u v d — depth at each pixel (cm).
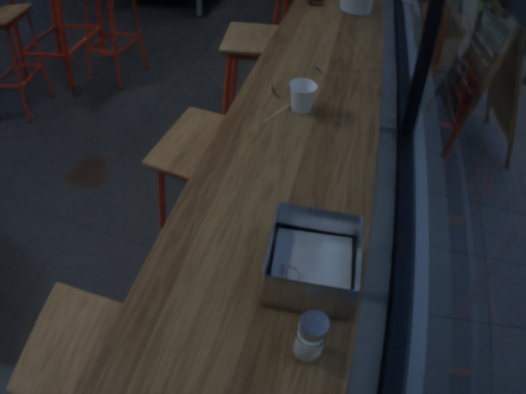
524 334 165.4
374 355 99.2
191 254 67.6
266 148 87.6
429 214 222.1
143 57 313.1
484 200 231.7
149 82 306.3
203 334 57.5
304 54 119.2
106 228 204.9
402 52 216.2
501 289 185.4
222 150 86.6
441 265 197.0
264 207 75.8
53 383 75.1
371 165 85.4
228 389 51.6
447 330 170.3
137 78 310.5
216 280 64.3
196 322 58.8
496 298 181.6
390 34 240.9
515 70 217.0
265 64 113.5
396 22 253.3
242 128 92.2
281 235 67.5
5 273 178.1
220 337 57.3
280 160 85.1
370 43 128.4
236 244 69.6
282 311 60.9
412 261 117.1
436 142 270.0
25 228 200.0
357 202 77.7
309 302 58.6
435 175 245.7
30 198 215.8
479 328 170.0
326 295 56.8
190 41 358.2
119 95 292.9
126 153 247.1
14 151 244.6
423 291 115.5
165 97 291.9
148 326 57.6
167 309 60.0
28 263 184.4
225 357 55.1
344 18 142.4
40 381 74.8
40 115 273.9
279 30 130.8
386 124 171.1
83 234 200.9
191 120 143.6
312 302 58.5
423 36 136.2
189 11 411.0
